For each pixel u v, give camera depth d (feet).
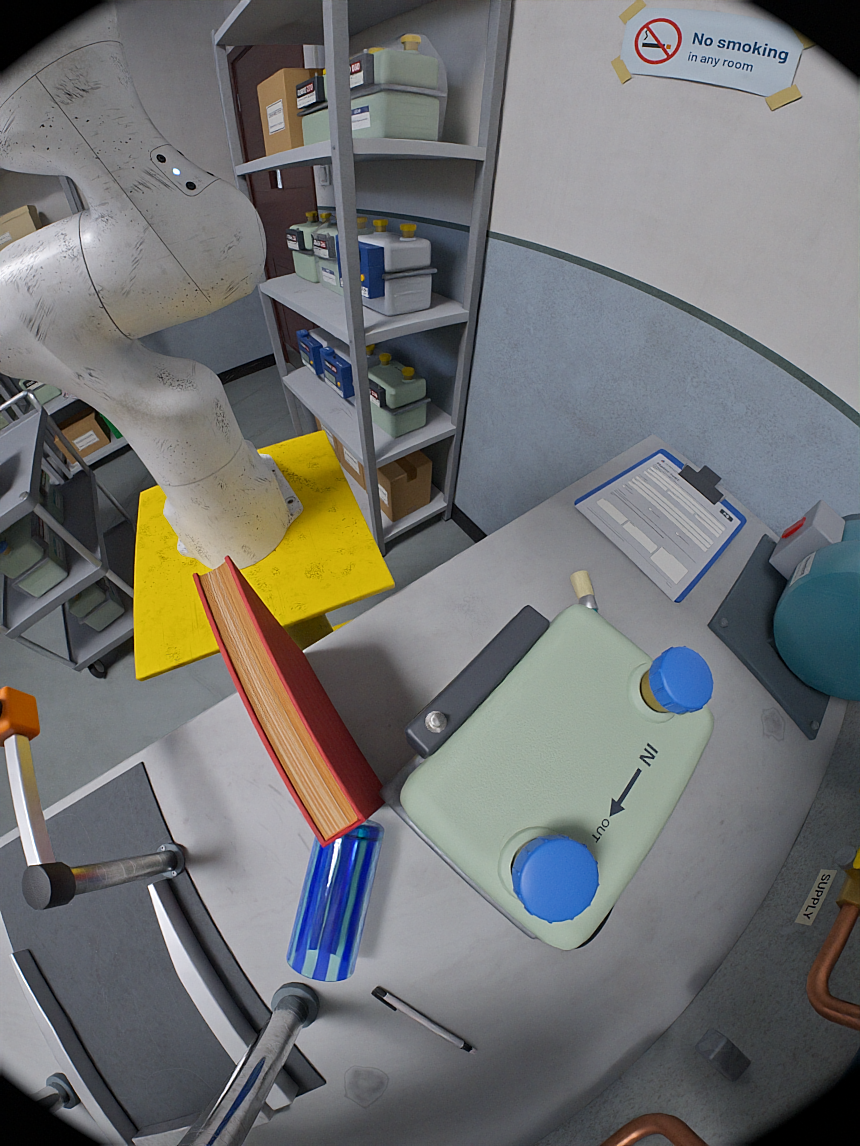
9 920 0.618
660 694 0.581
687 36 0.567
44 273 0.438
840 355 1.088
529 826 0.547
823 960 0.388
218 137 3.772
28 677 3.776
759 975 0.562
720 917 0.809
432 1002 0.726
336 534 1.533
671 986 0.698
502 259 2.430
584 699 0.672
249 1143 0.362
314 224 2.995
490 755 0.614
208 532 1.252
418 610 1.456
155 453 0.925
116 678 3.950
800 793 1.017
